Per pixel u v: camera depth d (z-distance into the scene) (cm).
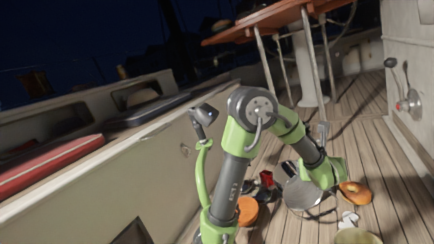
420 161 68.5
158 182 67.1
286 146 107.6
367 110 117.7
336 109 133.5
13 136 103.7
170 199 70.6
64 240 43.4
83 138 63.2
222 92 113.6
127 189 57.4
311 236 55.4
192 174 82.4
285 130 27.2
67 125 109.1
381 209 56.3
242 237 62.1
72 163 56.7
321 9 91.9
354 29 200.7
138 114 81.5
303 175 42.2
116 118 93.5
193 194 81.2
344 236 48.7
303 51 145.7
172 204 71.1
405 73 69.8
